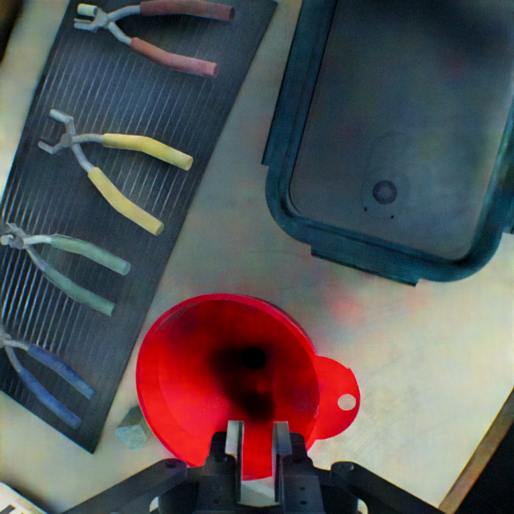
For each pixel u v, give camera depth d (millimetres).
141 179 427
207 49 396
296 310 410
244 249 415
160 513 190
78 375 467
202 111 404
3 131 465
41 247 465
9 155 467
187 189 417
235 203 411
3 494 503
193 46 400
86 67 427
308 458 200
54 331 474
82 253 440
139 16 409
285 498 162
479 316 372
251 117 398
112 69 421
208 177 415
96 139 422
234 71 394
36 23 440
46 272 453
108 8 415
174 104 410
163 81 410
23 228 468
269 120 395
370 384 402
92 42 424
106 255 435
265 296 415
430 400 390
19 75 452
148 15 399
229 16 378
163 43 406
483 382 377
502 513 1102
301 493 165
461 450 388
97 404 472
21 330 487
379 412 403
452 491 395
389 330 392
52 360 467
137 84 417
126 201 424
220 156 409
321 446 420
